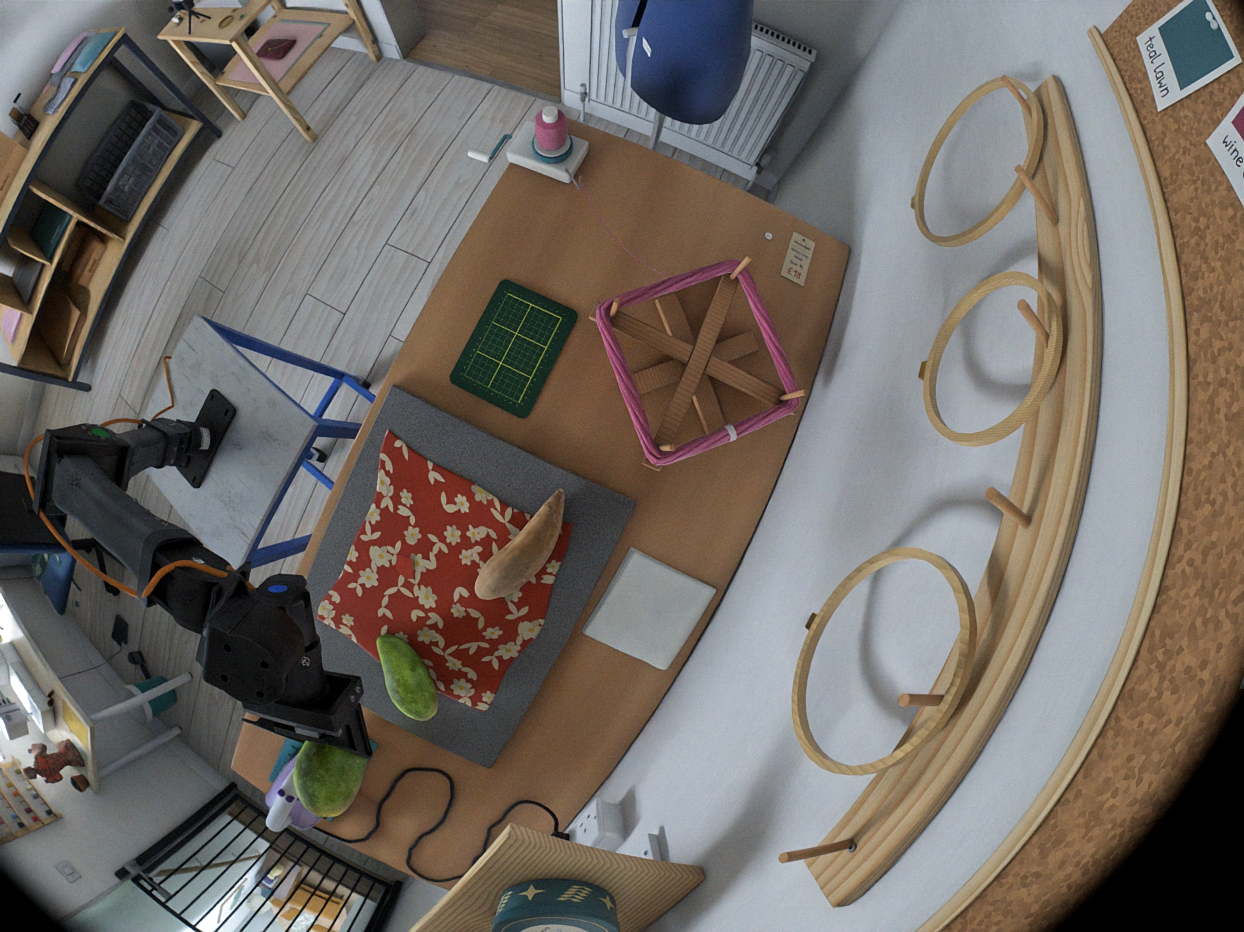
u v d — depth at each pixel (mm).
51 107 960
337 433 806
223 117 1960
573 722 571
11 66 788
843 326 648
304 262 1735
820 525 470
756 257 719
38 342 1466
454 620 601
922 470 337
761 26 1034
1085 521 140
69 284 1606
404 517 636
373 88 1924
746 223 733
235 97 1988
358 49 1979
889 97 721
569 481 643
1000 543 194
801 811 210
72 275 1533
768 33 1028
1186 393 79
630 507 632
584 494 638
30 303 1216
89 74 1010
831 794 200
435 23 2011
